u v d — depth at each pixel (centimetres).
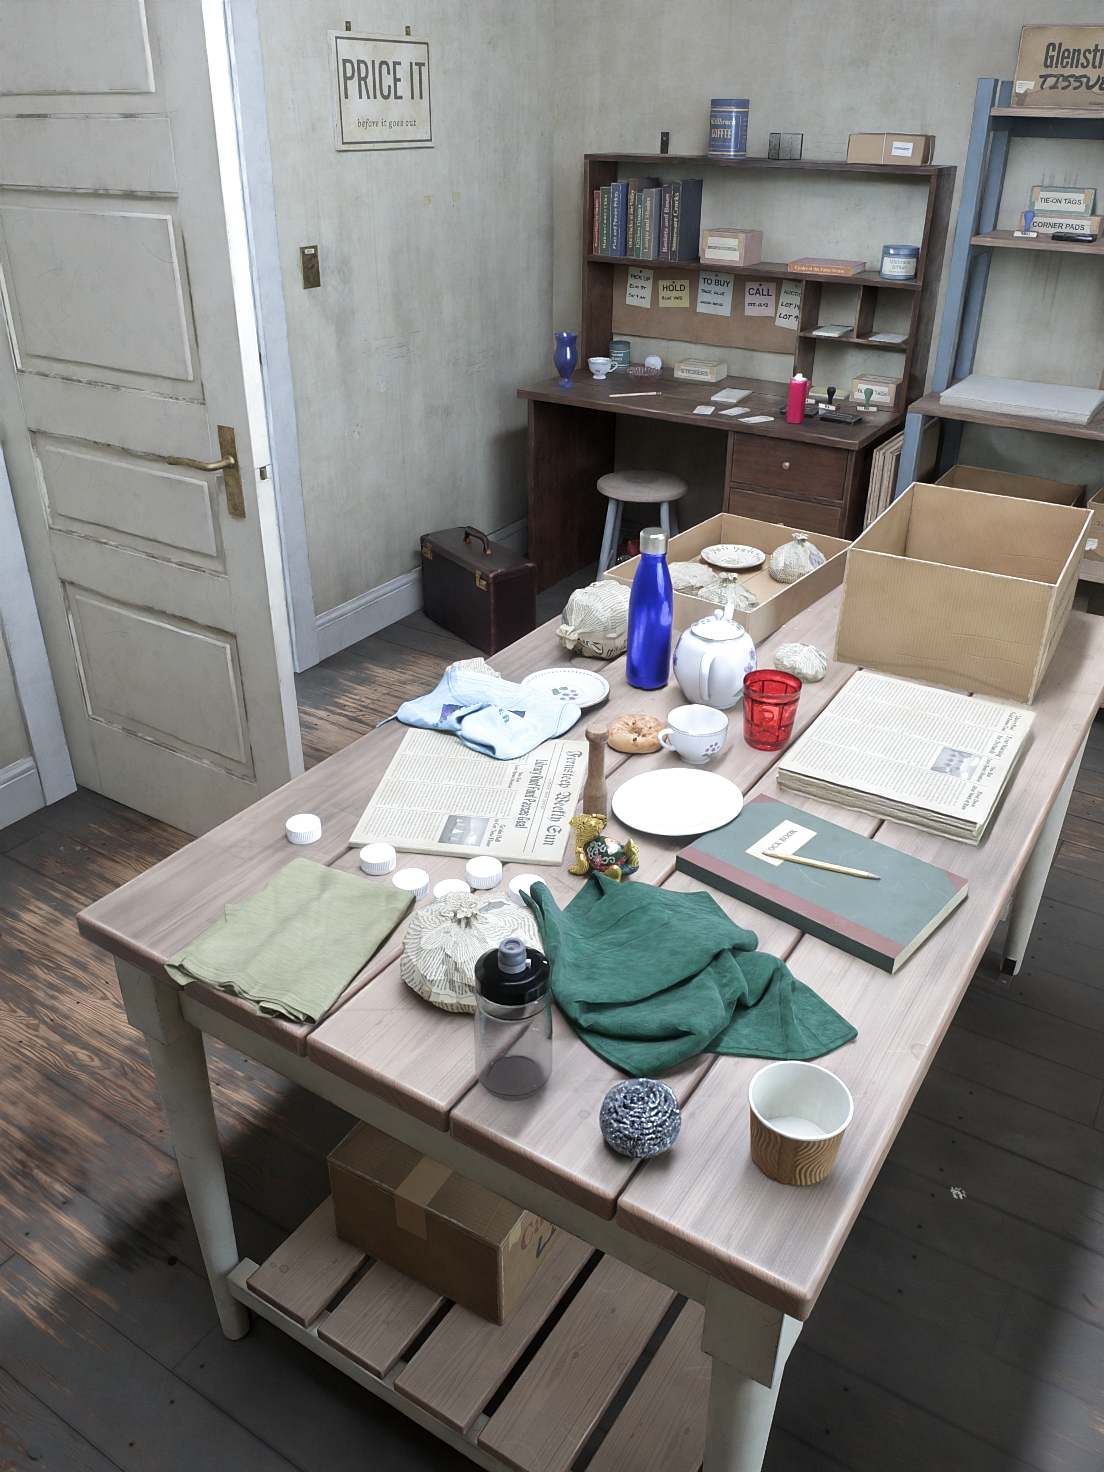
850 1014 118.4
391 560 396.5
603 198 389.9
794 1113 105.3
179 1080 142.8
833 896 132.3
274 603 235.9
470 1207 149.4
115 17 195.6
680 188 374.2
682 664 174.3
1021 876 233.2
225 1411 160.8
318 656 374.5
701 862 138.1
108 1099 211.5
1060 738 170.0
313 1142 203.4
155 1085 214.7
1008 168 337.3
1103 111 294.0
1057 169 330.6
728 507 368.3
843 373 388.9
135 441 237.2
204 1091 146.5
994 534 211.6
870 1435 158.4
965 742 161.7
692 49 371.9
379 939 126.2
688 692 176.4
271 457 336.3
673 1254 96.9
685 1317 154.0
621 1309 155.0
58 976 241.1
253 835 146.4
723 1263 93.8
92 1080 215.6
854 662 190.9
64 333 236.5
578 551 445.2
